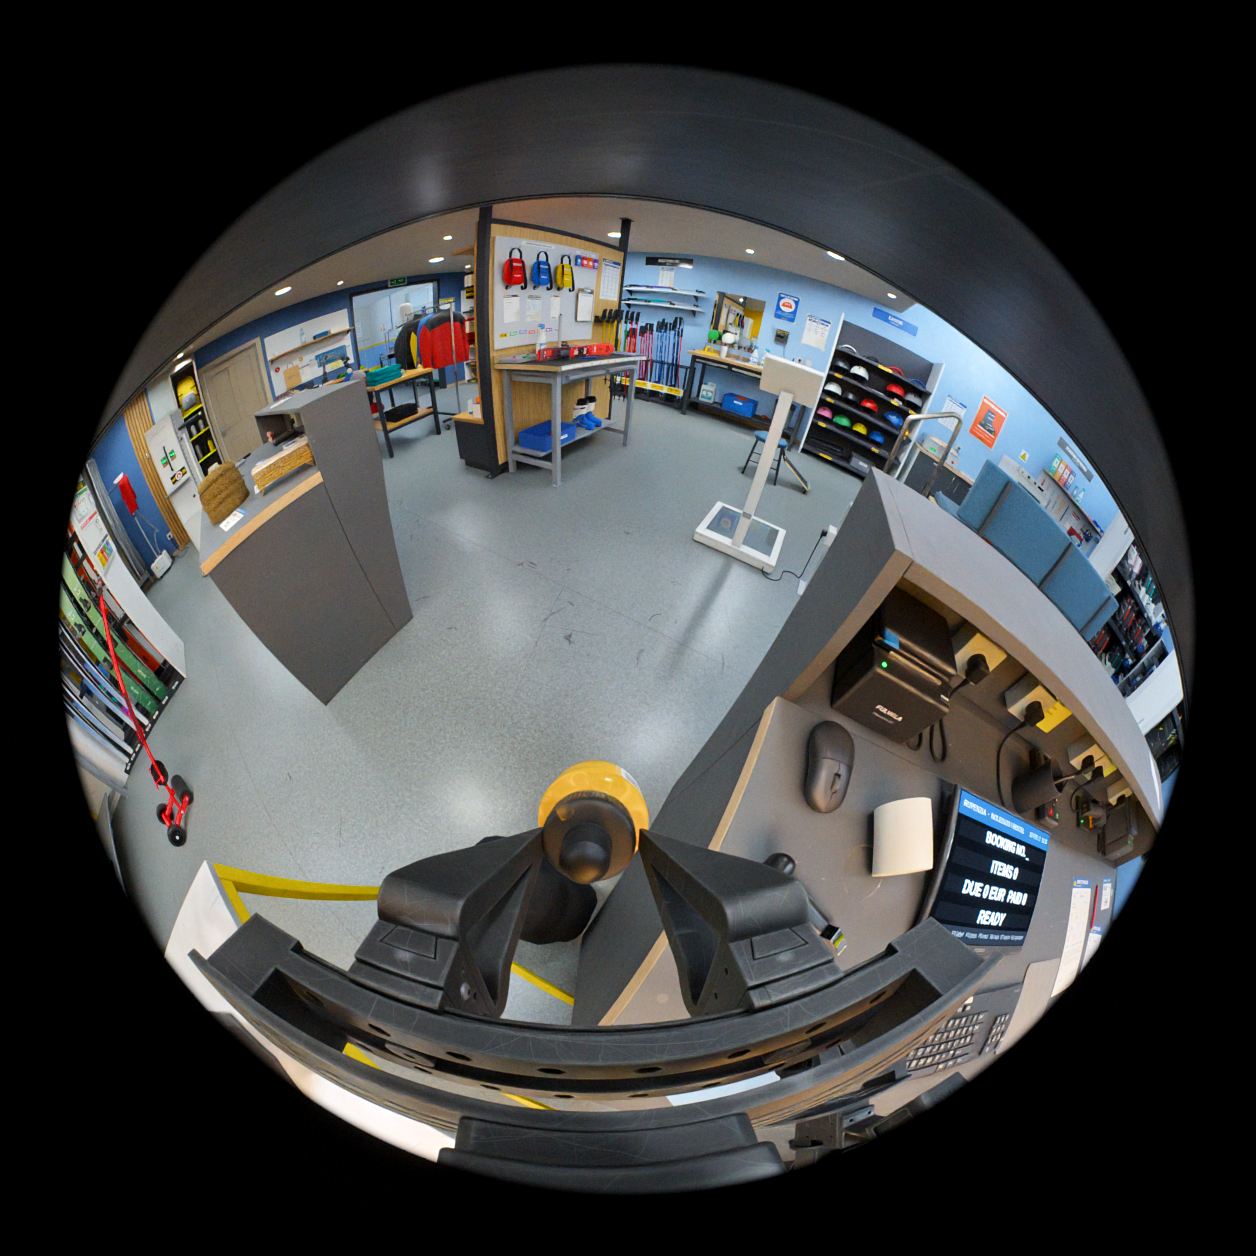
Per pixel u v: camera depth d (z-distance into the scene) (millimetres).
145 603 614
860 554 306
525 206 1160
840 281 1890
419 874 53
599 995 254
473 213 1105
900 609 348
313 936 510
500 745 1164
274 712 1026
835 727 339
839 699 374
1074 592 699
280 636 822
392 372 2131
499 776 1090
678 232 1797
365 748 1052
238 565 583
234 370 1355
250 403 1895
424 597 1568
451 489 2257
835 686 417
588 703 1315
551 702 1300
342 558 987
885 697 327
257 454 1005
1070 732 264
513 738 1188
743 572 1913
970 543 277
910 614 345
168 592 1267
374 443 888
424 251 1730
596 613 1607
